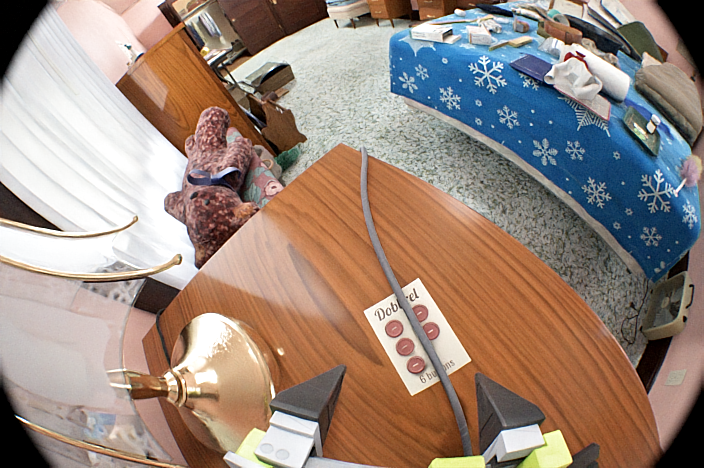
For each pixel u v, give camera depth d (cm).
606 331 11.5
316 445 8.5
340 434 15.5
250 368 17.2
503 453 5.9
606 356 10.5
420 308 18.7
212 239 49.3
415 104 114.4
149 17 165.7
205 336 19.0
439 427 13.8
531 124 62.2
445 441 13.0
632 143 30.2
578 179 57.1
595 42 47.1
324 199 26.6
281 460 6.6
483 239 19.6
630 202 38.3
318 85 199.2
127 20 138.4
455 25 77.1
